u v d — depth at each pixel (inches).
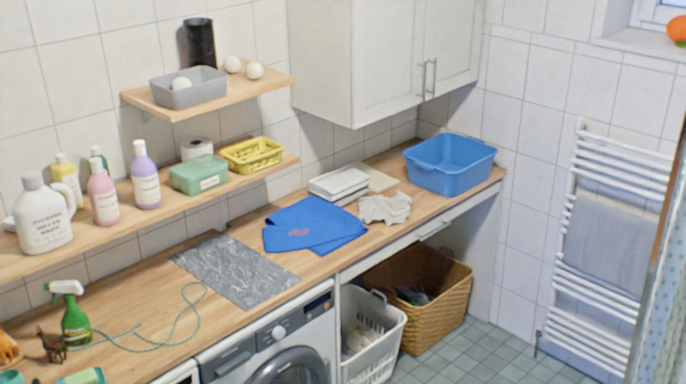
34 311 94.66
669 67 104.16
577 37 112.34
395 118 137.32
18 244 83.94
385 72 108.39
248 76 97.23
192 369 88.72
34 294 94.72
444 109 136.40
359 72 103.67
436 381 132.63
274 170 101.71
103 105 92.51
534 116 122.73
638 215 115.59
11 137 85.66
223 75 92.04
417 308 130.99
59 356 84.92
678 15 104.84
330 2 101.42
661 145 108.93
